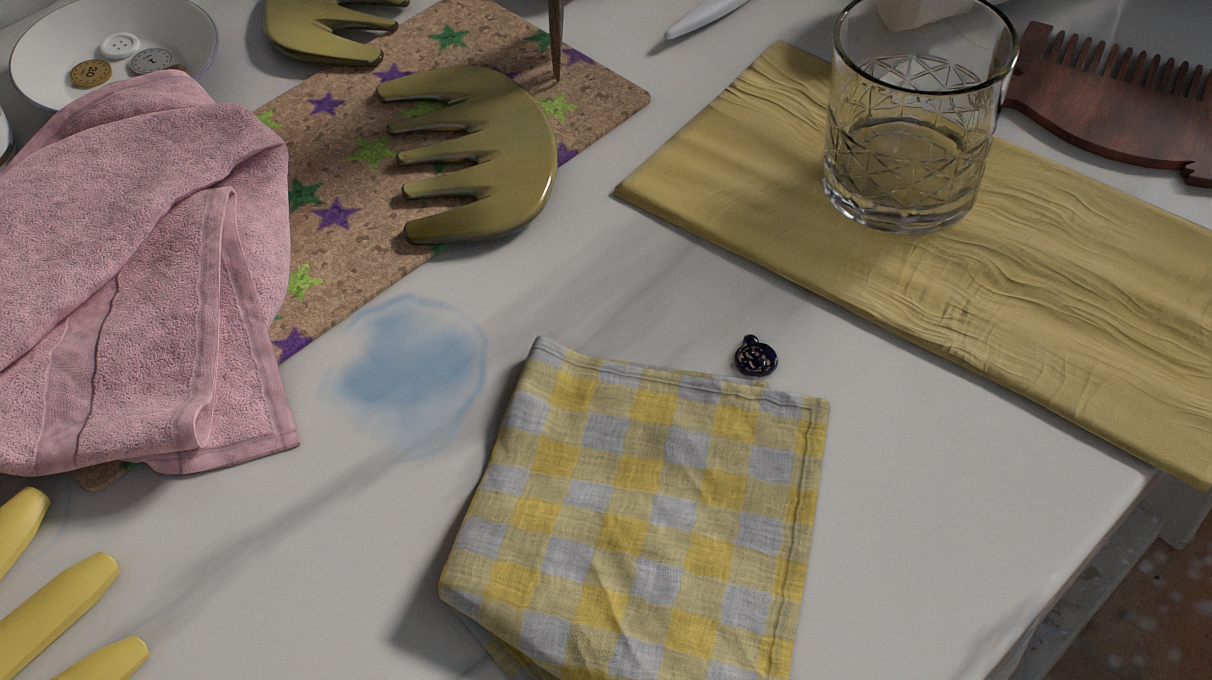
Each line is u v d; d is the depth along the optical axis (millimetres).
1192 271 655
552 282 656
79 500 577
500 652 528
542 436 591
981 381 616
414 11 794
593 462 585
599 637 520
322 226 676
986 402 608
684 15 774
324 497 577
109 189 647
